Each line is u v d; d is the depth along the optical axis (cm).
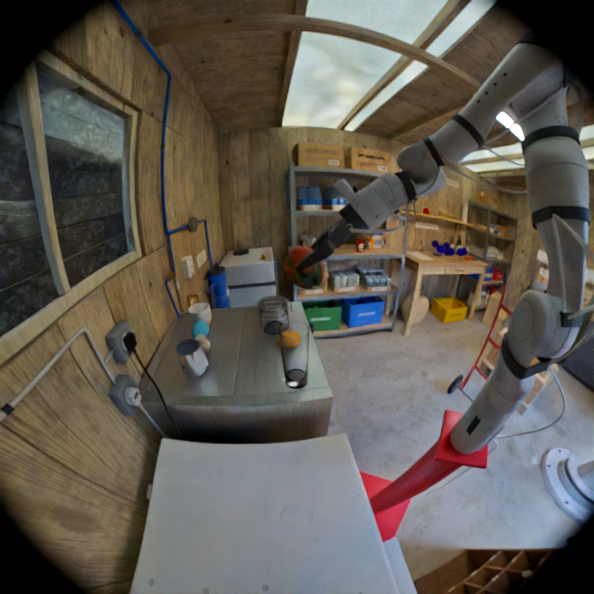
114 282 44.2
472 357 173.6
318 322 217.0
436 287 271.2
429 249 240.5
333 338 227.6
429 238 235.7
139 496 27.3
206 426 48.7
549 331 11.8
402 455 102.1
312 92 106.3
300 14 28.0
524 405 87.7
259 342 68.5
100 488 17.7
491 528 33.9
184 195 97.1
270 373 56.0
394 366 182.2
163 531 18.1
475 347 186.8
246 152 169.2
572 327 9.8
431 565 30.7
